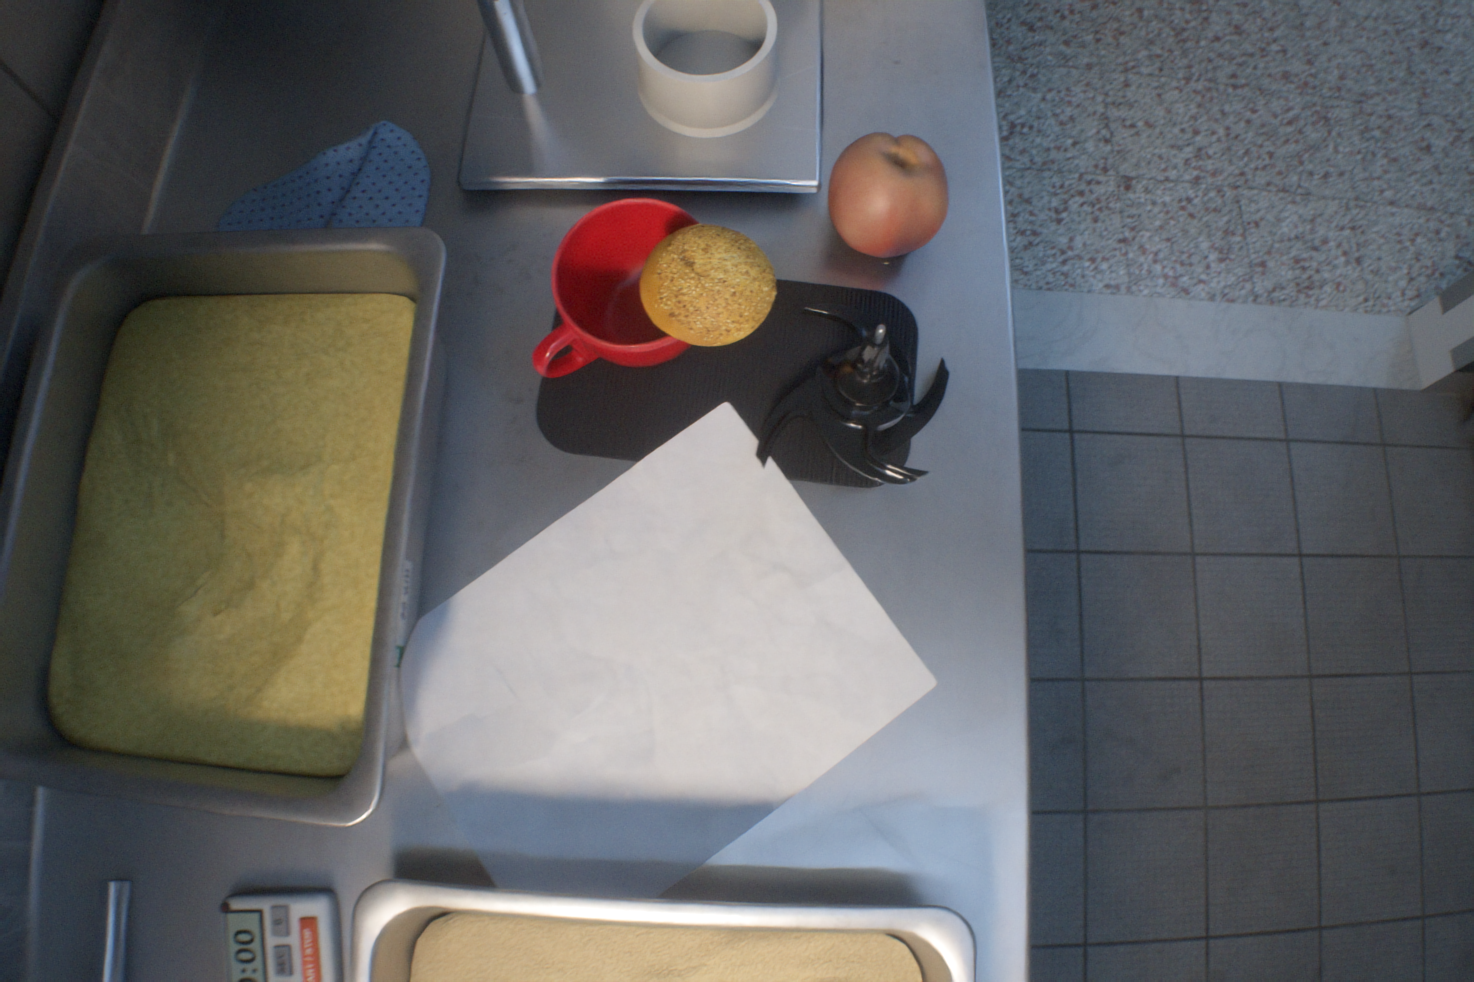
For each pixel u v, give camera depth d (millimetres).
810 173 603
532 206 625
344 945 497
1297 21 1787
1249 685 1418
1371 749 1388
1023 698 539
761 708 537
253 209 621
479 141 610
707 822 519
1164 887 1335
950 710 538
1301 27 1783
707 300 495
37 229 512
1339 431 1536
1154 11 1780
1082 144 1685
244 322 541
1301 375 1563
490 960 472
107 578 498
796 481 574
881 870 513
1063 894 1335
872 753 531
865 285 610
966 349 598
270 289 546
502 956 472
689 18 615
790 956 477
